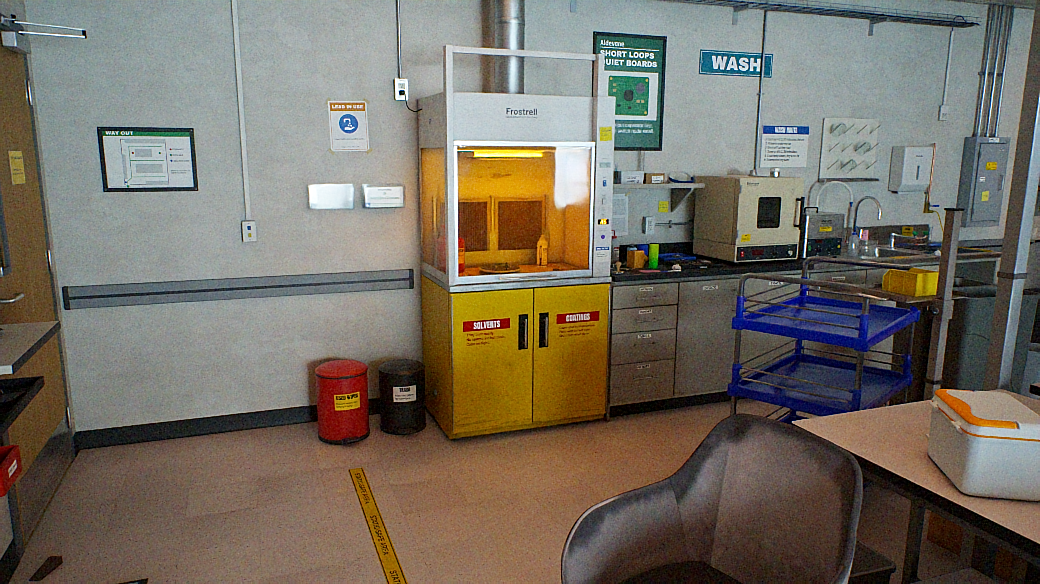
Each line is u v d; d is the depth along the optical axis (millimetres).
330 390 3930
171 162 3808
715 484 1966
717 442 1970
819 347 4796
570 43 4470
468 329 3868
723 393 4696
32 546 2943
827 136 5275
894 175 5523
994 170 5799
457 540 3003
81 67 3594
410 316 4429
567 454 3870
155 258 3869
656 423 4322
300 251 4128
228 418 4154
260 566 2808
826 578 1670
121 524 3120
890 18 5110
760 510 1855
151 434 4022
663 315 4314
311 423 4297
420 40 4148
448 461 3775
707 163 4977
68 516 3187
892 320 3274
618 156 4728
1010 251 2422
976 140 5686
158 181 3803
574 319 4083
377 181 4208
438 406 4189
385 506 3290
